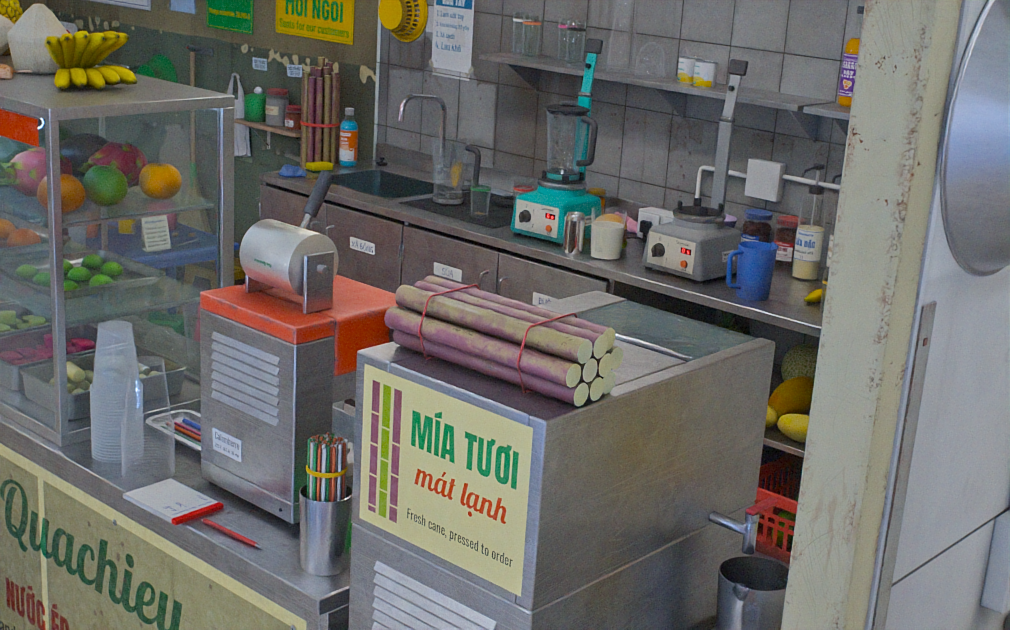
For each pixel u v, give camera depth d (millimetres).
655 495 1989
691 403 2001
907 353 1383
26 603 2819
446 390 1863
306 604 2132
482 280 4534
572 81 4913
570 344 1783
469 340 1875
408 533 1968
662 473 1989
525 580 1825
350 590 2084
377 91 5597
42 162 2640
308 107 5544
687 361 2026
